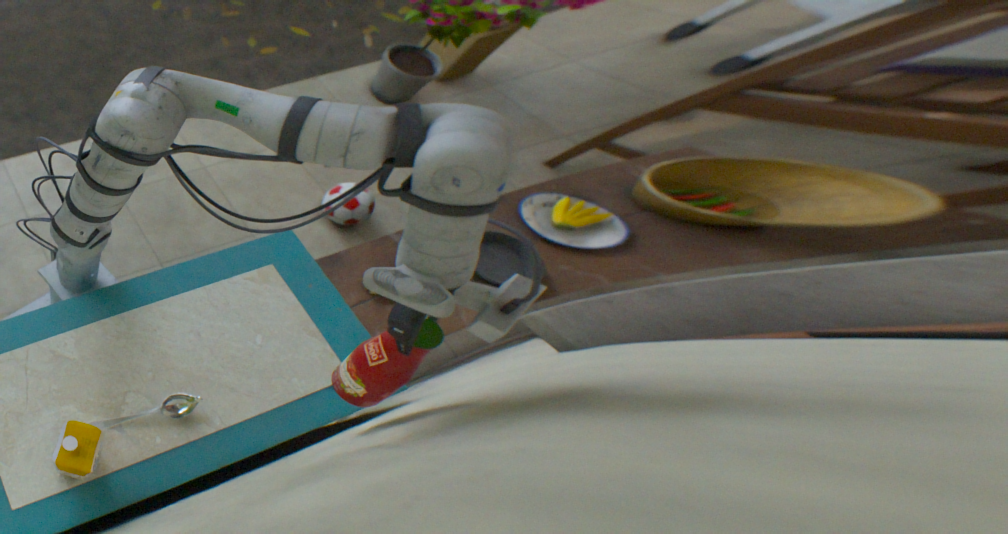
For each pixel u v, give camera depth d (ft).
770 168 5.587
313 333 3.445
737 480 1.013
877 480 1.048
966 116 6.249
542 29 9.291
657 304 3.264
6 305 6.481
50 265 4.227
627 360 2.401
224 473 3.667
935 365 2.012
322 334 3.447
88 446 2.503
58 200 7.318
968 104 6.261
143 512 3.125
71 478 2.982
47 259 6.823
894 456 1.163
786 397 1.578
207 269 3.690
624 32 9.117
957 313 3.309
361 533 1.006
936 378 1.820
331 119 1.678
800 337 2.882
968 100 6.257
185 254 6.879
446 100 8.417
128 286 3.615
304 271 3.689
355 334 3.448
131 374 3.294
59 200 7.318
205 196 2.221
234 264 3.713
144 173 7.579
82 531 3.409
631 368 2.170
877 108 6.344
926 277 3.401
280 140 1.764
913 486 1.035
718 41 8.851
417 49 8.046
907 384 1.739
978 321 3.292
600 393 1.750
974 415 1.448
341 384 2.606
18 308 6.461
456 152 1.465
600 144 7.197
